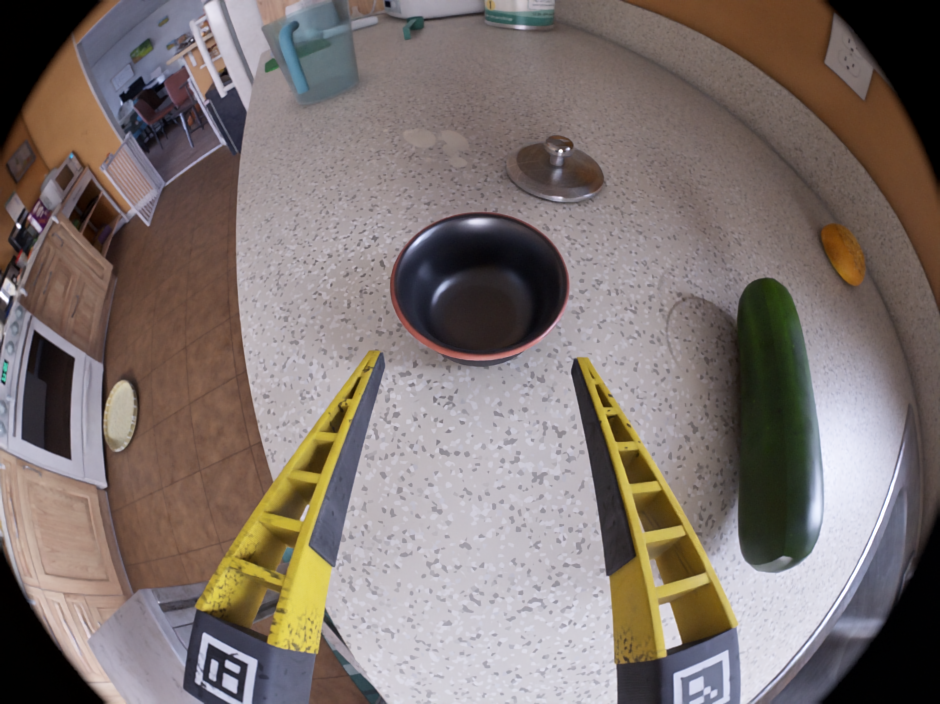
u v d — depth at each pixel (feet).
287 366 0.519
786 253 0.576
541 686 0.297
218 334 4.083
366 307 0.555
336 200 0.675
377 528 0.415
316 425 0.262
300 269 0.601
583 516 0.407
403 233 0.617
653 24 0.920
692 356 0.485
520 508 0.418
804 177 0.732
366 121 0.825
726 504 0.383
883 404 0.366
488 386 0.490
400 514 0.422
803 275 0.548
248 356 0.532
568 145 0.586
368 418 0.307
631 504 0.199
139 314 4.452
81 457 2.525
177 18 4.941
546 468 0.438
